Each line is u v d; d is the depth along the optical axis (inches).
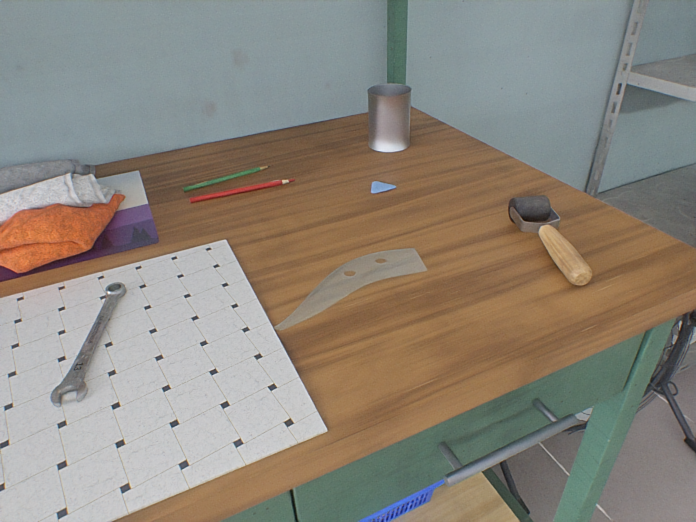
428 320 20.60
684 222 55.83
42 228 24.05
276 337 19.96
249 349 19.46
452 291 22.10
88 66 33.11
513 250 24.55
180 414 17.02
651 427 55.46
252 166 34.24
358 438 16.44
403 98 33.57
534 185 30.19
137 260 25.19
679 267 22.87
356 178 32.00
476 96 47.67
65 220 24.80
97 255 25.66
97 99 34.28
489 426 22.25
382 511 36.98
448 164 33.20
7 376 18.80
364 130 39.08
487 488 42.97
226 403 17.32
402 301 21.68
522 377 19.04
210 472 15.17
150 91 35.44
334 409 17.07
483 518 40.87
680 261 23.25
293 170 33.42
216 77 36.86
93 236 25.76
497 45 45.84
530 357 18.68
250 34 36.39
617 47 52.22
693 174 65.46
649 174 65.68
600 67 52.60
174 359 19.18
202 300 22.11
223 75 37.00
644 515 47.55
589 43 50.35
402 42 39.17
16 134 33.28
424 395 17.41
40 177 28.80
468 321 20.45
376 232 26.47
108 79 33.97
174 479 15.03
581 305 20.98
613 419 28.15
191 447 15.93
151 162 35.54
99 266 24.88
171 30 34.12
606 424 28.75
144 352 19.56
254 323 20.70
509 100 49.61
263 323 20.68
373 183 31.01
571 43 49.37
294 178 32.38
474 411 21.04
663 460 52.14
